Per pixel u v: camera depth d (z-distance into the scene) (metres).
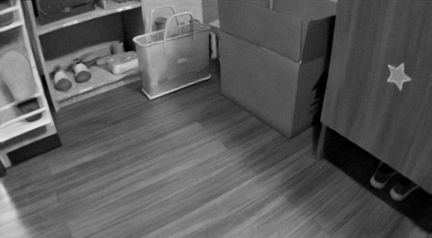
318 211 0.792
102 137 1.100
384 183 0.829
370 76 0.670
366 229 0.721
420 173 0.614
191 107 1.251
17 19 0.777
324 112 0.842
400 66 0.588
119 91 1.384
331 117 0.825
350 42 0.686
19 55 0.774
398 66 0.593
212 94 1.331
